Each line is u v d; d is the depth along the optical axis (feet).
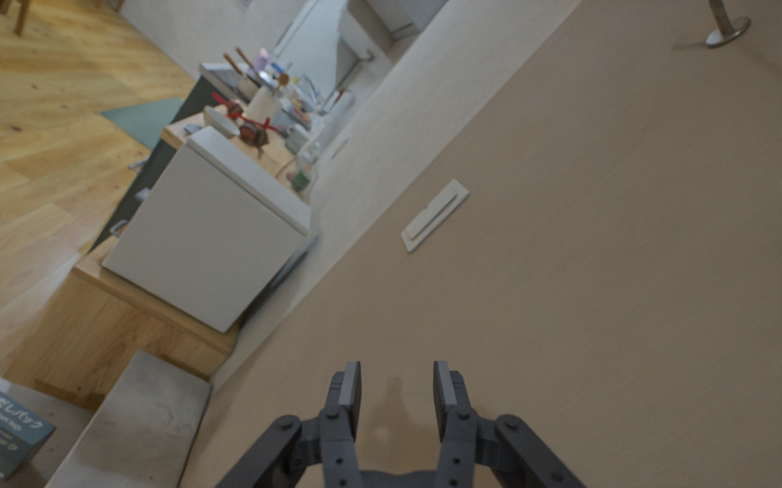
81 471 2.050
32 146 5.857
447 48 3.758
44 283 4.434
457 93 2.677
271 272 3.055
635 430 0.695
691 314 0.736
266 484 0.427
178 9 13.848
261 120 5.404
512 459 0.478
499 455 0.481
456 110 2.484
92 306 2.849
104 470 2.129
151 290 2.989
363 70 9.648
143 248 2.807
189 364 3.251
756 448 0.569
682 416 0.655
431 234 1.749
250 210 2.774
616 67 1.396
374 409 1.324
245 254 2.945
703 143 0.936
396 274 1.785
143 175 3.309
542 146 1.469
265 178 3.019
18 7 8.593
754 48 0.987
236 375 2.807
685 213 0.865
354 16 7.493
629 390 0.741
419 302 1.499
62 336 2.944
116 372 3.189
